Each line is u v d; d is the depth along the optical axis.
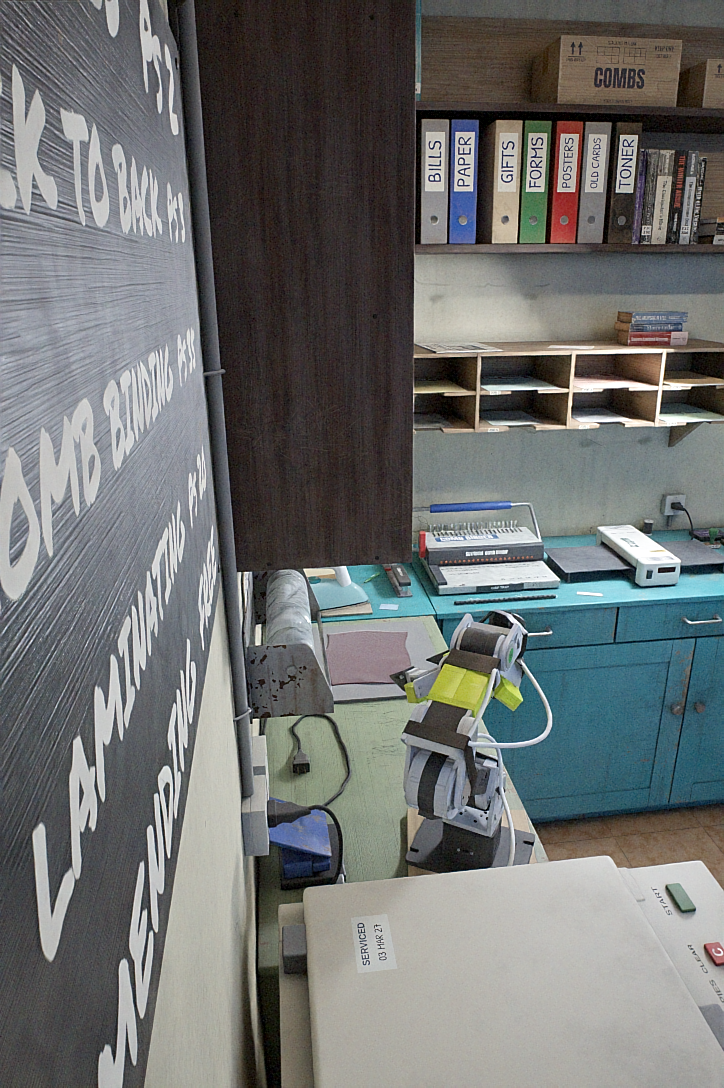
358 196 0.839
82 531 0.216
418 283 2.245
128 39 0.329
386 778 1.361
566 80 1.880
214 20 0.762
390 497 0.970
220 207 0.826
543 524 2.573
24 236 0.176
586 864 0.868
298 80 0.791
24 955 0.150
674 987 0.712
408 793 0.935
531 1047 0.659
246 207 0.829
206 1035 0.493
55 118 0.207
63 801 0.183
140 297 0.332
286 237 0.845
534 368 2.365
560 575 2.254
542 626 2.079
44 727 0.173
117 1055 0.215
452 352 2.027
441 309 2.280
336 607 2.025
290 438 0.927
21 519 0.165
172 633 0.373
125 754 0.254
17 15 0.176
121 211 0.295
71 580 0.202
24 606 0.164
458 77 2.056
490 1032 0.674
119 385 0.278
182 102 0.669
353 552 0.990
